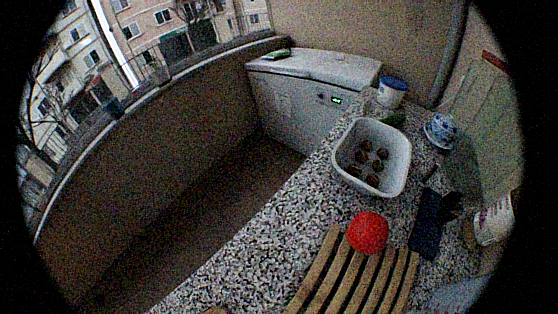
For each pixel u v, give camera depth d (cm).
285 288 16.6
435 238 13.5
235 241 22.8
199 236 102.8
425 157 24.9
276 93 103.2
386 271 13.7
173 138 99.1
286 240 21.8
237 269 19.5
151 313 12.4
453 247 10.9
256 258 20.4
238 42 107.3
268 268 19.1
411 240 15.4
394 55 70.6
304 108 94.8
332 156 24.5
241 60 110.0
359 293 12.9
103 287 56.3
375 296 11.7
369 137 31.2
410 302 9.0
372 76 58.1
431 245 13.2
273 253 20.6
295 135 123.2
